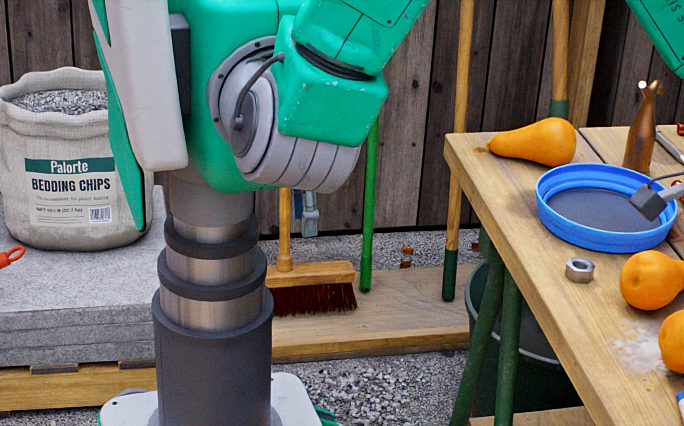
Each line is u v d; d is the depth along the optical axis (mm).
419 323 2525
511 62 2648
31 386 2170
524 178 1489
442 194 2802
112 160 2188
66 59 2440
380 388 2340
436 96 2658
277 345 2380
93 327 2145
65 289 2177
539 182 1415
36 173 2181
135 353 2182
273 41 1098
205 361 1438
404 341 2436
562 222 1336
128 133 1178
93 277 2219
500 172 1500
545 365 1964
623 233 1309
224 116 1091
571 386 1986
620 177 1461
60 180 2184
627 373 1130
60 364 2163
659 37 920
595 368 1136
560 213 1404
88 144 2160
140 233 2316
